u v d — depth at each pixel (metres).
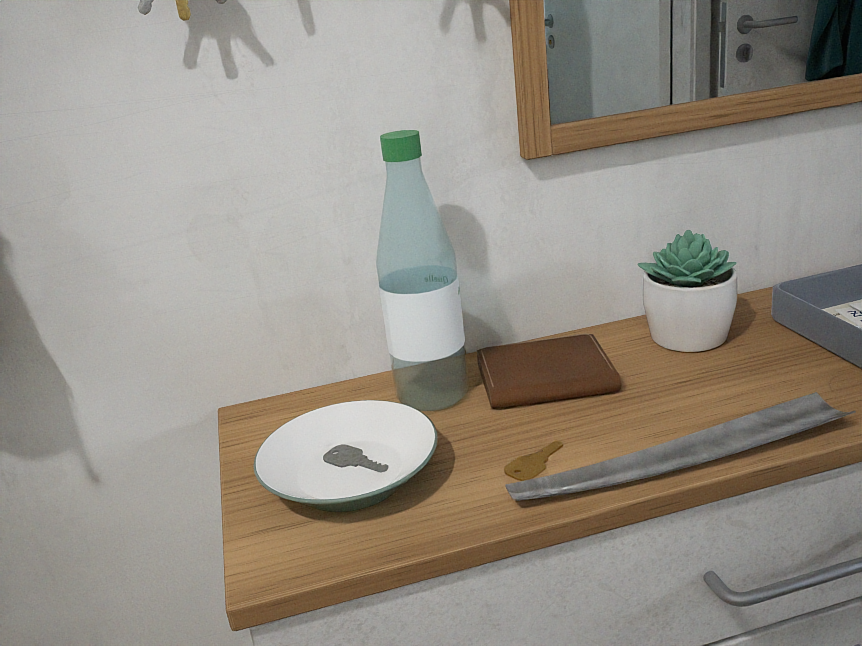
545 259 0.782
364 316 0.757
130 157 0.656
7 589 0.766
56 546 0.763
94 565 0.780
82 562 0.775
